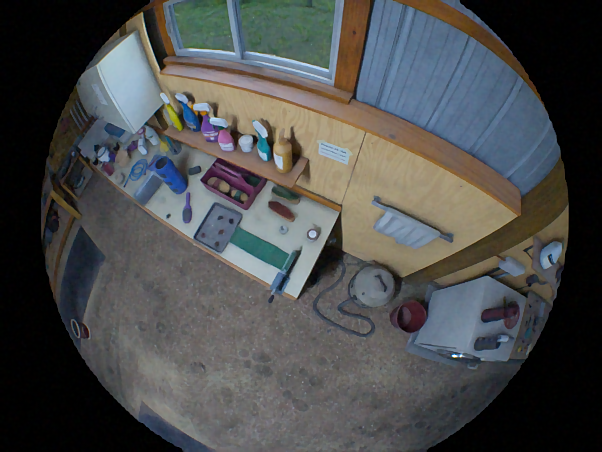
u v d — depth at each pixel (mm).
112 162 1700
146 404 1524
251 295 2127
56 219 1915
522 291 1382
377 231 1433
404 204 1158
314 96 926
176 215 1508
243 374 1826
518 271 1150
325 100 917
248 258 1409
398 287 2170
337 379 1828
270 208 1514
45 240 1915
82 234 2277
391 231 1335
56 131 1571
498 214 832
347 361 1898
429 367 1836
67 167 2046
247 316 2049
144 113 1192
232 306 2080
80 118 2129
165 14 764
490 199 800
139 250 2250
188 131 1306
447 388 1710
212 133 1194
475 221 962
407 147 836
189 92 1142
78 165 2577
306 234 1423
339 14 612
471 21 364
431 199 1017
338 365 1883
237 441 1491
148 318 1969
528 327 1140
